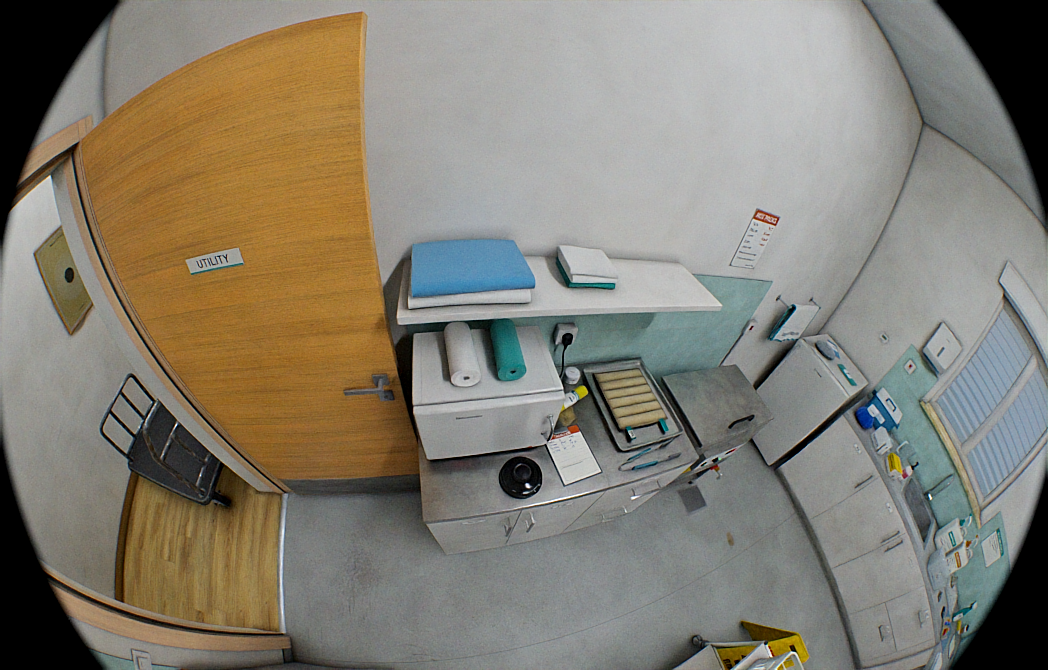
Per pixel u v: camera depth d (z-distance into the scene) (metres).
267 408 0.936
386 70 0.497
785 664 0.654
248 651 0.546
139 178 0.283
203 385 0.765
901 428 1.235
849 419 1.401
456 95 0.587
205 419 0.895
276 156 0.443
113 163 0.200
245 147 0.398
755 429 1.352
